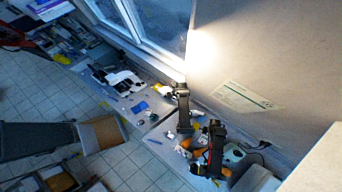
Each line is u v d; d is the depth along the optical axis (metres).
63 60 1.189
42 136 1.353
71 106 2.045
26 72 2.397
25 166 1.732
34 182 1.175
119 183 1.575
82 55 1.295
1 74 2.421
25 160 1.763
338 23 0.148
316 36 0.172
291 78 0.254
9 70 2.447
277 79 0.280
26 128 1.256
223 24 0.249
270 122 0.482
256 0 0.181
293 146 0.537
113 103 1.193
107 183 1.584
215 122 0.626
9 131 1.119
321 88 0.232
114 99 1.194
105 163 1.677
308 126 0.353
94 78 1.262
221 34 0.273
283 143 0.580
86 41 1.310
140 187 1.543
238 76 0.363
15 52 2.633
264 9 0.184
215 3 0.223
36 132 1.317
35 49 1.976
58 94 2.153
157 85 1.158
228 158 0.783
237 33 0.246
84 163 1.694
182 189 1.506
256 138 0.800
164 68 0.802
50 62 2.455
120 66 1.361
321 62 0.195
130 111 1.150
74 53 1.282
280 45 0.213
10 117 2.044
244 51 0.272
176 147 0.867
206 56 0.380
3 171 1.726
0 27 2.211
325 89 0.228
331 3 0.139
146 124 1.092
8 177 1.692
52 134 1.468
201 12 0.258
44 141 1.343
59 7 0.800
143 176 1.587
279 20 0.183
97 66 1.383
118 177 1.602
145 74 1.297
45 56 2.253
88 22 1.068
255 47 0.247
